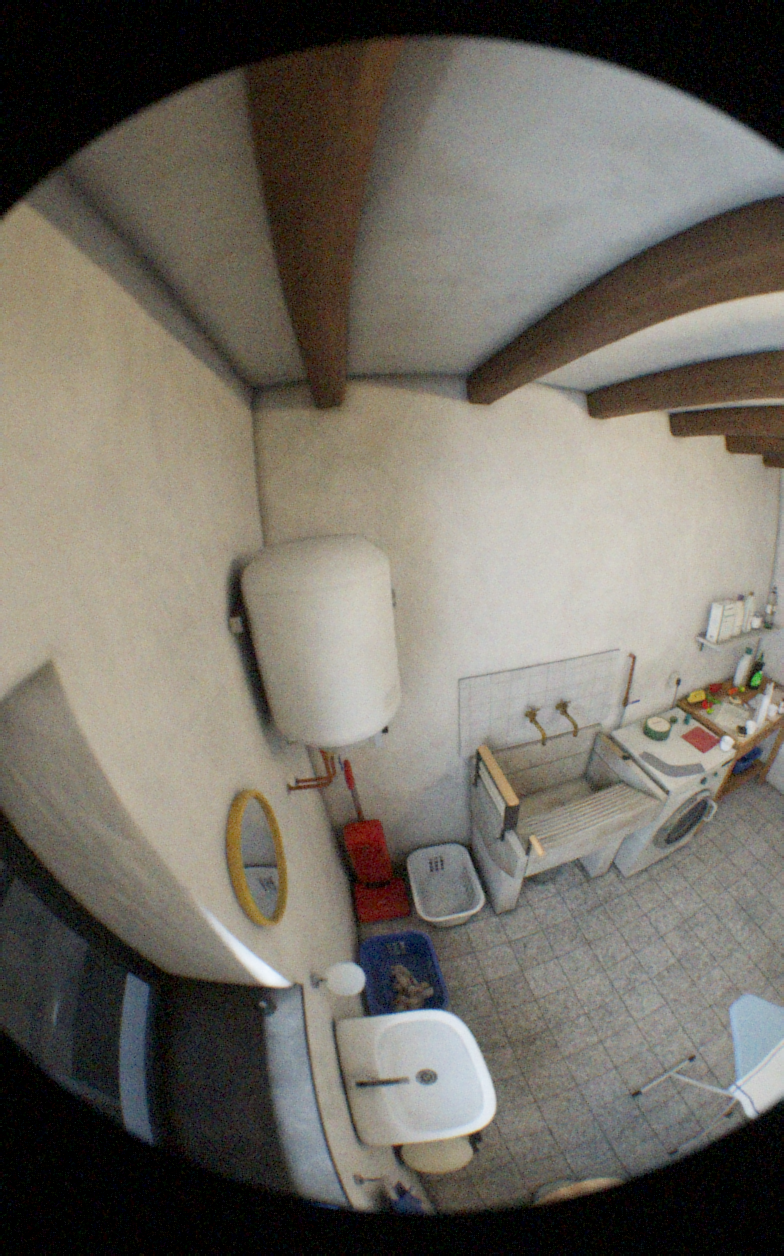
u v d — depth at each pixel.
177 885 0.350
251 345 0.701
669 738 1.759
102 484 0.310
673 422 1.406
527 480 1.388
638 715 2.024
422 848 1.981
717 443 1.533
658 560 1.674
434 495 1.331
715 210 0.134
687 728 1.807
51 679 0.231
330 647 0.812
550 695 1.765
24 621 0.185
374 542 1.340
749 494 1.710
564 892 1.717
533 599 1.574
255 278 0.410
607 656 1.776
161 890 0.346
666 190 0.143
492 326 0.747
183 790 0.443
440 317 0.697
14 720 0.223
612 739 1.901
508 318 0.693
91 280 0.149
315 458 1.188
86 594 0.289
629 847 1.699
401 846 1.935
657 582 1.717
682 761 1.564
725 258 0.185
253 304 0.503
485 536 1.430
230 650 0.794
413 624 1.484
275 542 1.257
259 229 0.273
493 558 1.468
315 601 0.768
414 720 1.641
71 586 0.261
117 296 0.216
